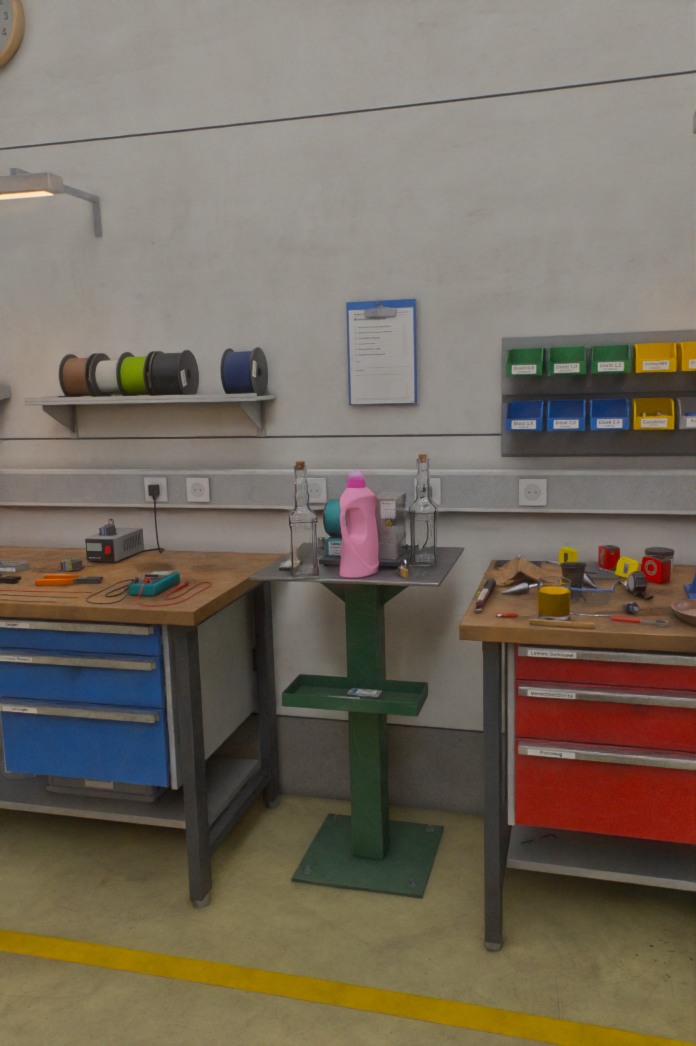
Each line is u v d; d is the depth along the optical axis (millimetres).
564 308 2667
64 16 2927
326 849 2803
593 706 2110
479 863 2722
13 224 3103
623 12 2496
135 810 2736
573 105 2568
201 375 3013
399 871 2669
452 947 2335
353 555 2403
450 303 2753
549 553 2803
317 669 3084
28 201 3073
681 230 2548
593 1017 2078
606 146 2563
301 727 3139
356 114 2732
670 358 2444
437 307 2765
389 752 3065
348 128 2746
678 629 2034
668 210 2548
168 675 2430
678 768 2052
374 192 2757
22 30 2964
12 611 2456
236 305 2938
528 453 2747
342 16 2695
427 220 2729
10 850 2885
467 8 2599
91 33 2912
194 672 2437
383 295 2803
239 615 2905
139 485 3087
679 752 2075
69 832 2984
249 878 2678
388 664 3011
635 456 2684
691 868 2343
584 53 2538
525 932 2389
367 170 2752
